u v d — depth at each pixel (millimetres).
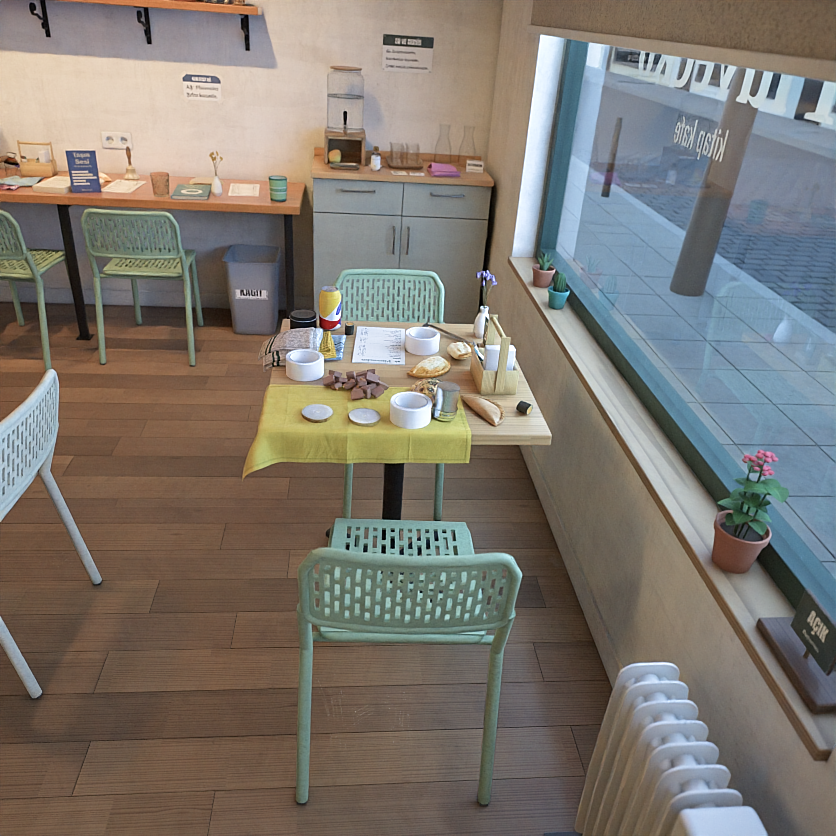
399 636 1574
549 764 1826
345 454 1727
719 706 1493
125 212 3207
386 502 2225
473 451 3104
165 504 2644
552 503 2655
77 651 2038
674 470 1850
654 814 1219
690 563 1625
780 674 1282
